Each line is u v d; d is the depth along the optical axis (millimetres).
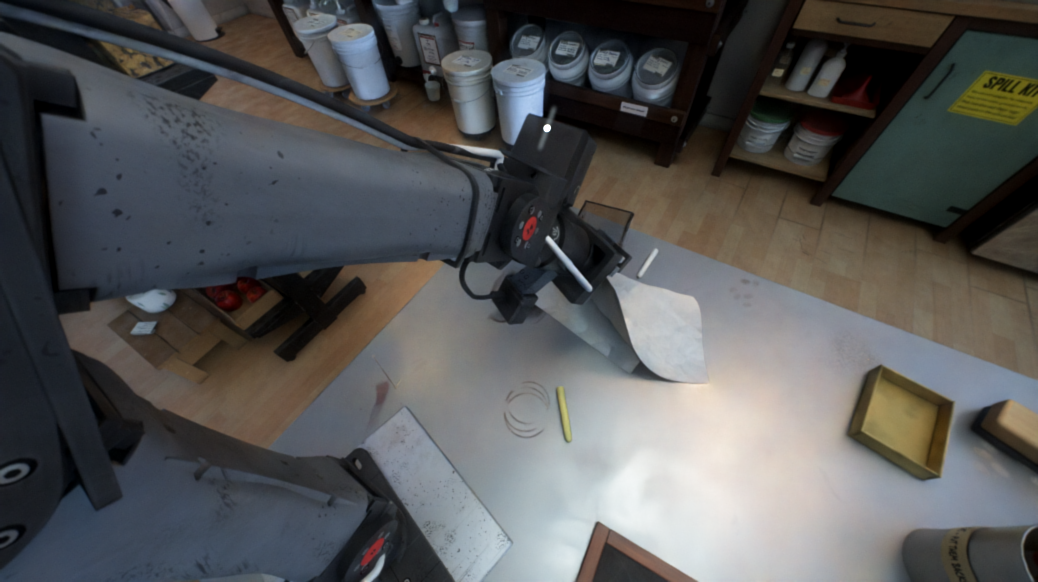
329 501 227
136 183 83
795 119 2081
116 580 125
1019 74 1247
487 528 371
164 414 152
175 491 127
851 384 455
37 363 72
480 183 202
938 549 326
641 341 499
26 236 64
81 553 107
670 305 501
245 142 102
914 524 368
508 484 408
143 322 1394
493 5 1993
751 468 405
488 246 237
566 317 532
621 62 2044
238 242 109
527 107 2007
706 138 2300
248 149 102
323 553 227
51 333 72
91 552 110
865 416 411
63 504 97
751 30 1918
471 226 204
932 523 368
